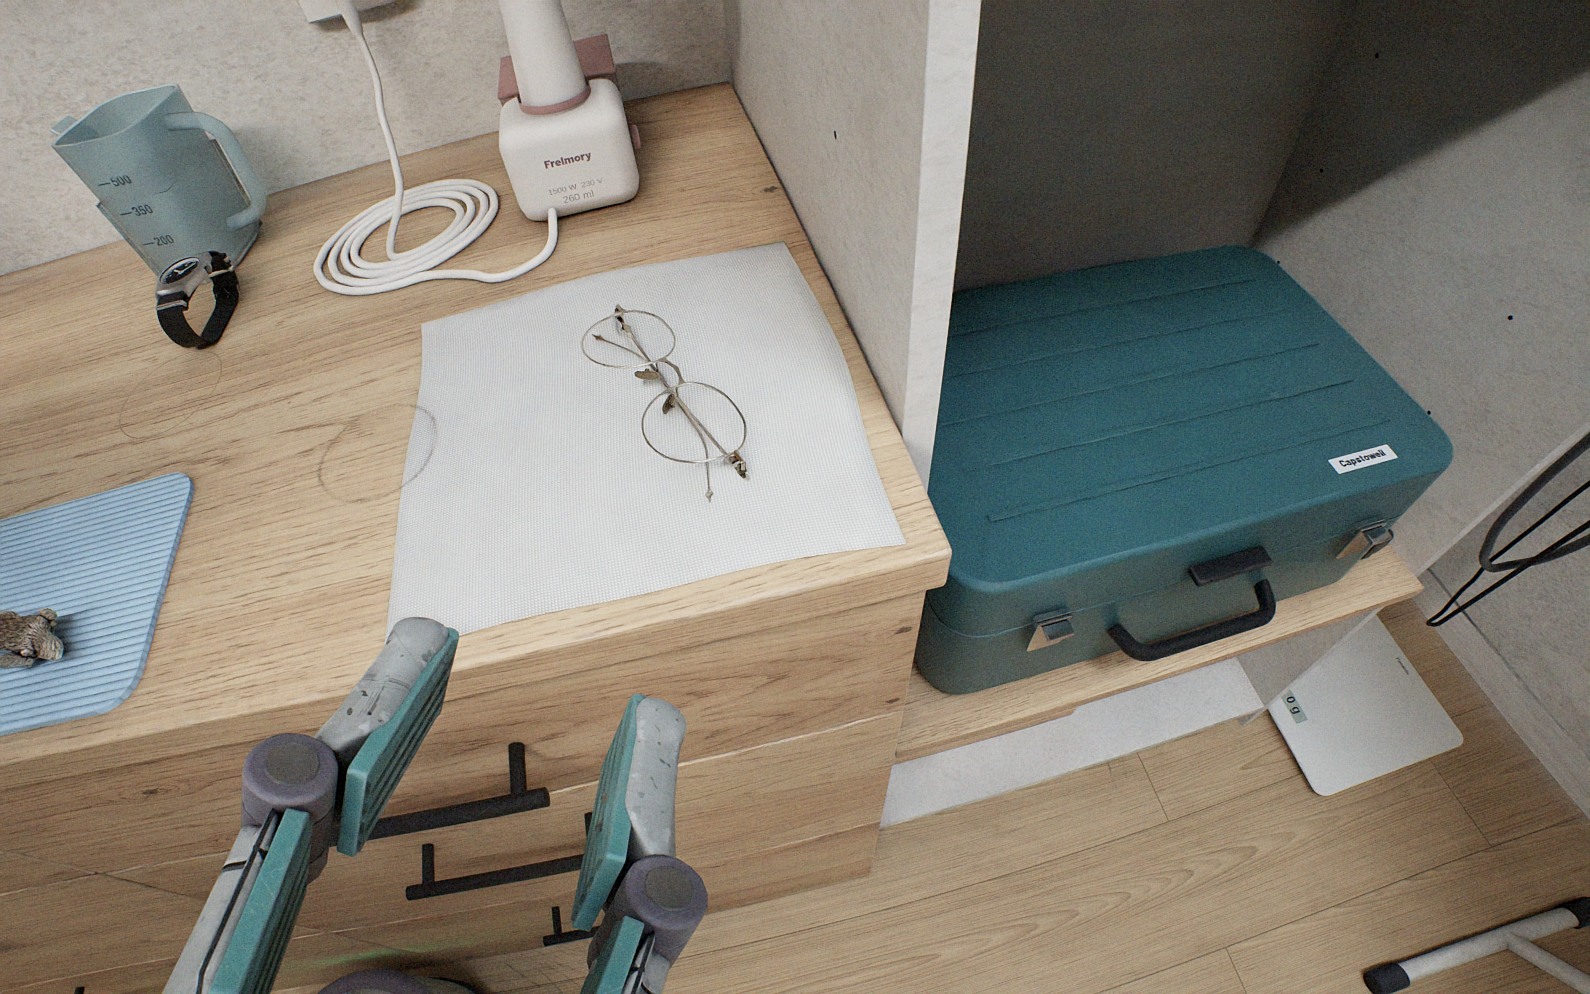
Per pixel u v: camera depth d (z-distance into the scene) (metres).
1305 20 0.659
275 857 0.099
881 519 0.335
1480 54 0.561
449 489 0.372
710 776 0.524
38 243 0.587
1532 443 0.594
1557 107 0.519
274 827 0.103
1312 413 0.635
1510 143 0.556
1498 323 0.601
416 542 0.354
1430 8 0.589
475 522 0.357
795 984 0.996
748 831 0.668
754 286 0.442
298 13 0.509
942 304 0.311
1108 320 0.730
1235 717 1.067
